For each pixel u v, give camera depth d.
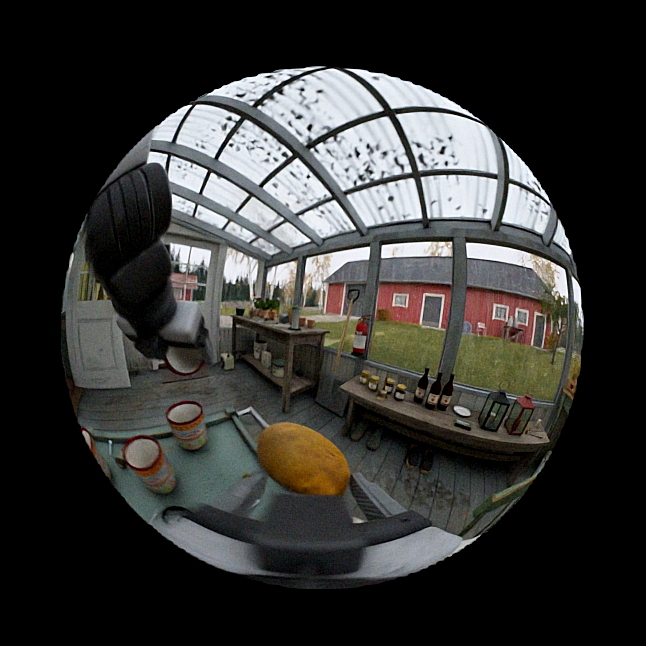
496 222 0.510
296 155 0.589
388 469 0.752
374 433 1.031
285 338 1.250
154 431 0.200
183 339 0.136
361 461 0.837
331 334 5.806
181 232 1.377
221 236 1.726
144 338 0.101
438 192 0.672
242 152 0.608
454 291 0.867
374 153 0.573
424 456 0.785
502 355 3.305
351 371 1.451
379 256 1.259
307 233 1.496
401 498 0.513
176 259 45.506
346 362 1.488
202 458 0.215
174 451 0.194
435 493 0.476
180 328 0.127
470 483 0.426
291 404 1.459
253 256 2.344
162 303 0.099
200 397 1.226
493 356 3.329
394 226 1.160
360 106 0.250
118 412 0.488
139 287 0.069
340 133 0.472
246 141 0.519
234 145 0.530
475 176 0.376
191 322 0.138
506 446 0.334
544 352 2.700
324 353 1.673
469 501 0.286
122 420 0.462
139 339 0.100
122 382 0.763
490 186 0.360
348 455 0.891
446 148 0.322
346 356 1.478
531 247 0.365
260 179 0.912
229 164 0.710
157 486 0.073
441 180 0.574
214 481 0.174
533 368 1.935
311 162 0.651
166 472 0.107
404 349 4.197
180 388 1.247
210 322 2.044
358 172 0.754
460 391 0.828
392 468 0.756
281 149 0.624
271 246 2.162
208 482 0.166
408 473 0.693
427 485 0.558
